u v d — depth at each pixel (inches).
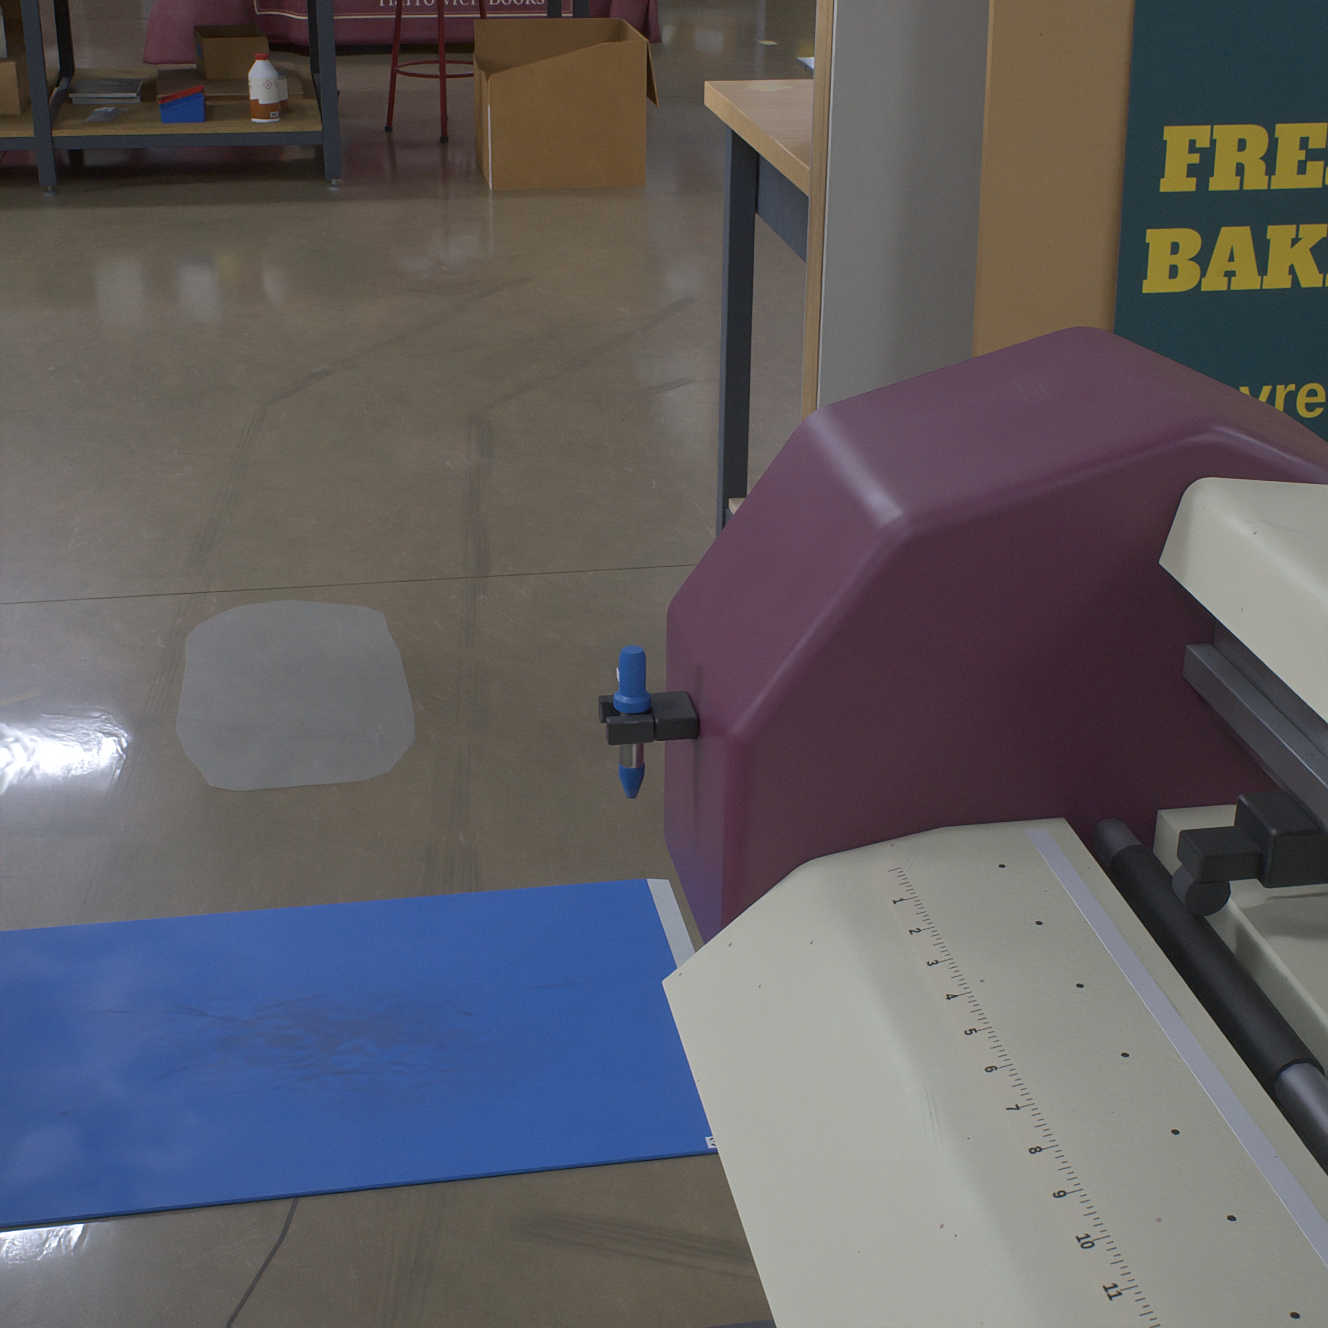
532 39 285.16
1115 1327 27.56
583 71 268.87
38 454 177.46
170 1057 99.66
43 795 123.32
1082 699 38.52
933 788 38.70
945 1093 32.29
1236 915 36.66
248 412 188.44
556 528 163.56
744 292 139.39
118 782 124.90
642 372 201.12
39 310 217.84
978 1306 28.67
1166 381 39.13
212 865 116.30
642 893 113.80
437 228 253.15
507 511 166.77
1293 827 34.91
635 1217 90.04
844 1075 33.87
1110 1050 32.67
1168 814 39.59
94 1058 99.51
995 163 102.08
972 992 34.43
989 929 35.91
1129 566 37.60
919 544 36.68
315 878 115.19
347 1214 89.96
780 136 120.00
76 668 139.20
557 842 119.14
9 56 274.59
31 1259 87.14
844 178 107.84
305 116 274.13
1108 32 100.95
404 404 191.17
